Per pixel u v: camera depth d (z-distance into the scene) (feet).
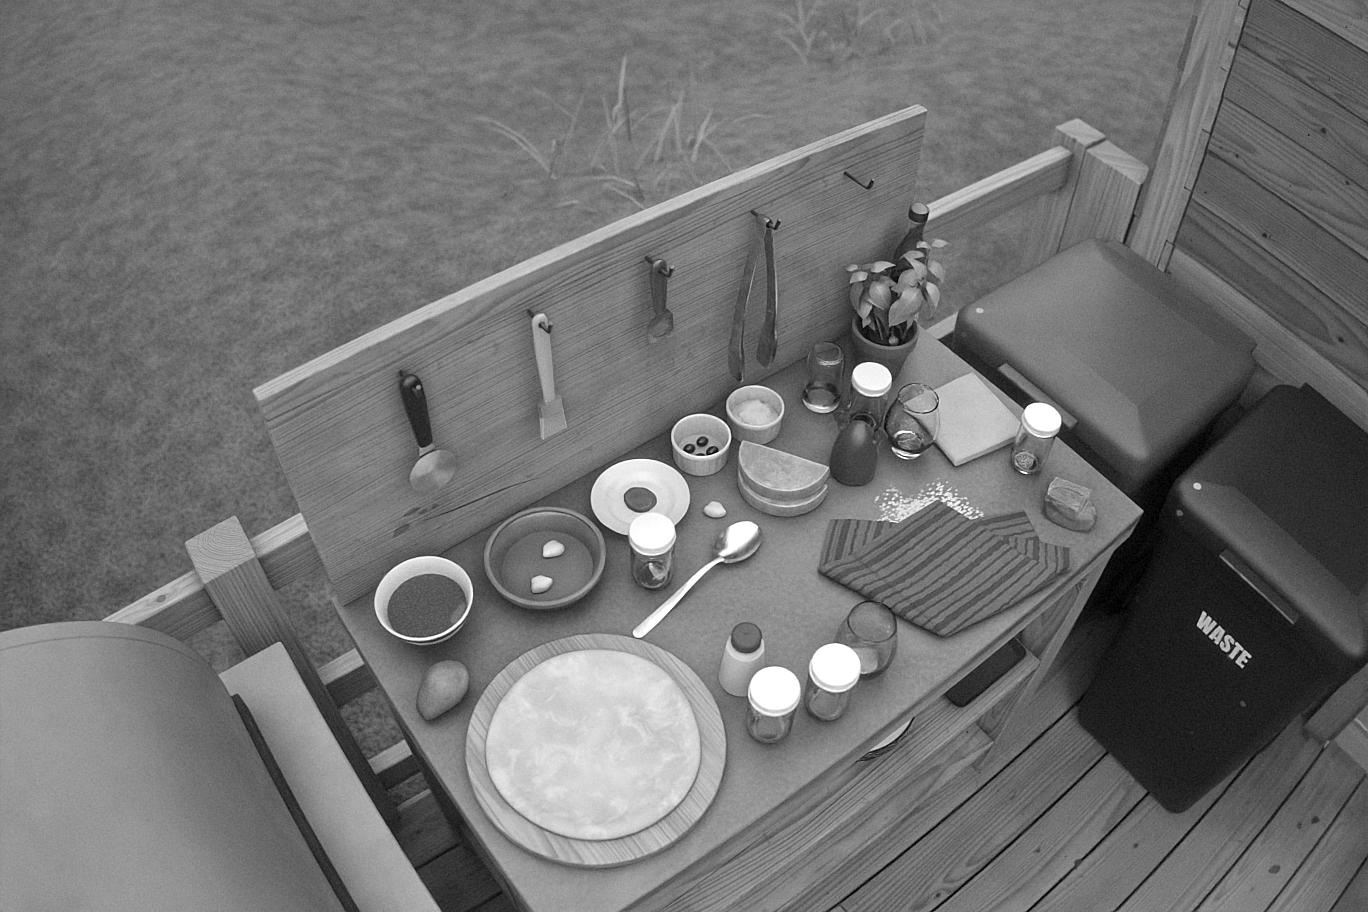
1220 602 5.388
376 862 3.993
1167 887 6.471
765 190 4.671
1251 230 6.051
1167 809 6.811
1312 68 5.063
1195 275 6.655
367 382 3.943
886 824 6.425
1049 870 6.648
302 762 4.287
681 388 5.247
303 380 3.732
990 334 6.076
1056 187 7.219
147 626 4.472
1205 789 6.303
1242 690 5.524
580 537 4.909
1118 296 6.261
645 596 4.745
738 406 5.440
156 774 3.180
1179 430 5.584
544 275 4.177
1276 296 6.105
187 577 4.596
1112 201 6.979
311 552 4.901
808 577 4.811
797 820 5.339
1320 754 7.085
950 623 4.557
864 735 4.269
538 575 4.787
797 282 5.280
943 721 5.717
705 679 4.459
